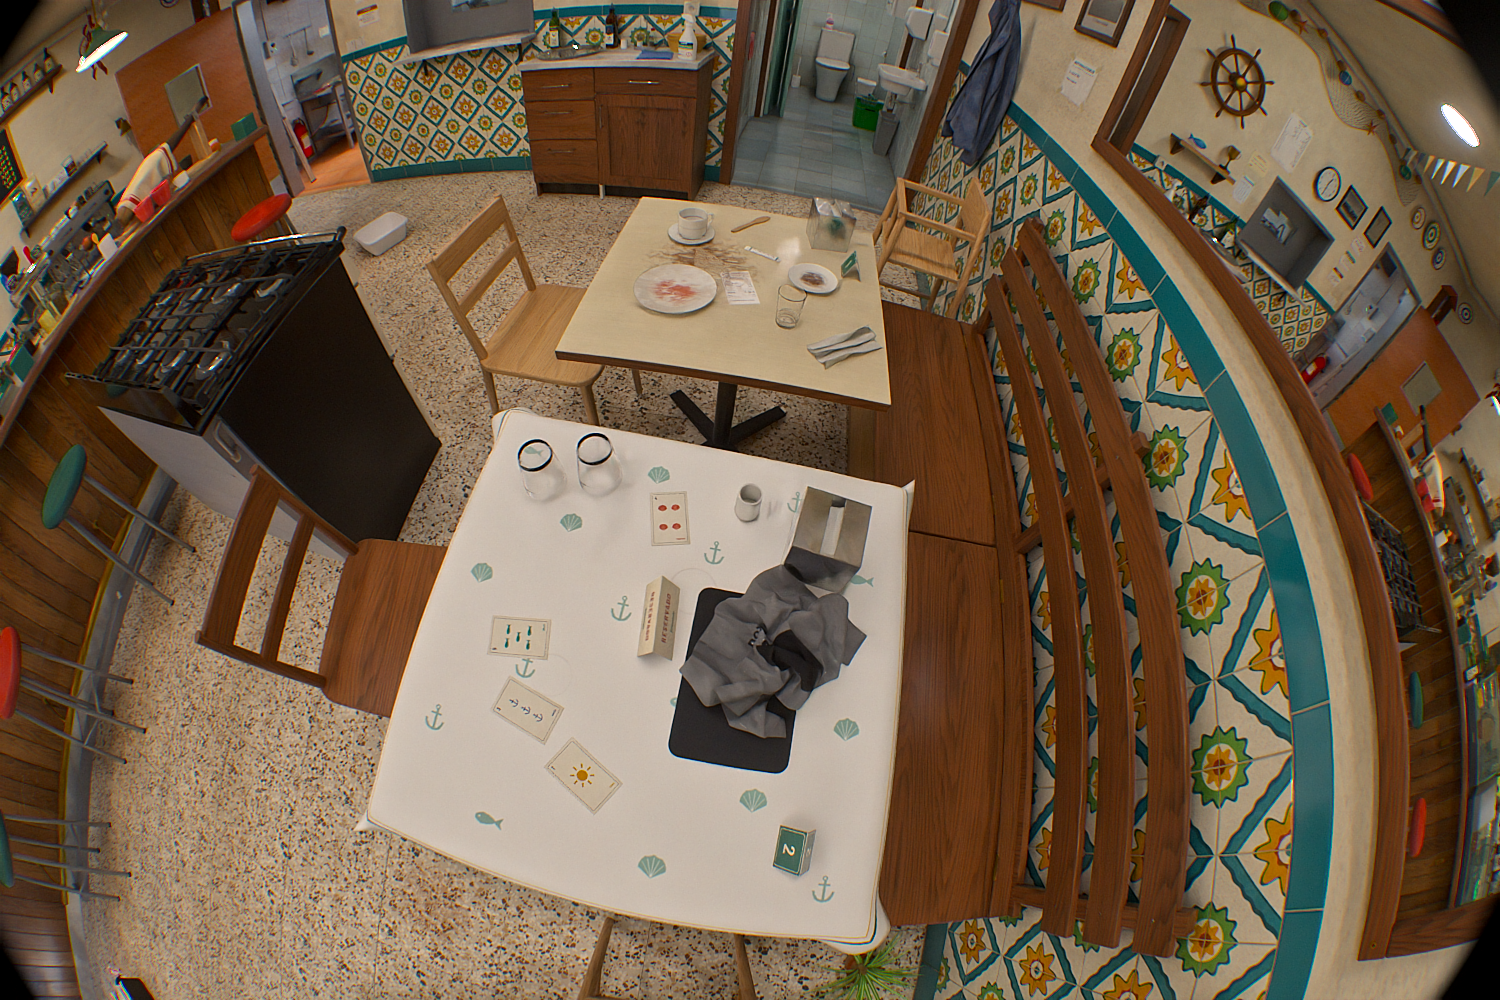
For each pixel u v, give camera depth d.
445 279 1.065
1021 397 1.193
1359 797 0.171
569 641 0.681
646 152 2.312
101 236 1.028
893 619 0.745
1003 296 1.348
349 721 1.149
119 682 0.890
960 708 0.964
